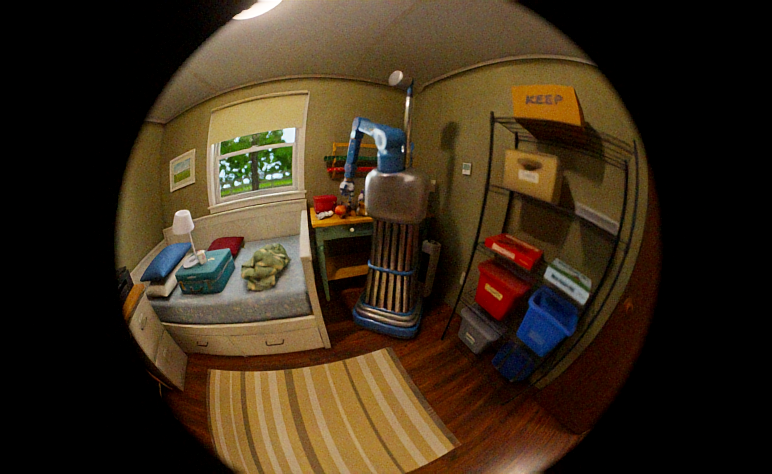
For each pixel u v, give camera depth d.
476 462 0.263
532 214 0.790
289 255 1.207
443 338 1.208
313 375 0.846
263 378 0.701
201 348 0.569
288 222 1.520
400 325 1.162
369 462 0.350
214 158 0.954
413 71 1.072
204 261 0.675
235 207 1.240
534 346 0.566
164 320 0.348
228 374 0.588
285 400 0.618
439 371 0.951
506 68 0.537
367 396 0.771
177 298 0.476
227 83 0.537
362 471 0.284
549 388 0.461
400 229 0.991
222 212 1.135
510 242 0.794
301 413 0.572
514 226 0.922
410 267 1.096
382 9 0.262
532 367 0.598
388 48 0.716
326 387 0.786
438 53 0.710
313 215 1.379
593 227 0.425
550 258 0.704
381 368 0.972
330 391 0.765
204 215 1.067
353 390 0.799
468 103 0.974
